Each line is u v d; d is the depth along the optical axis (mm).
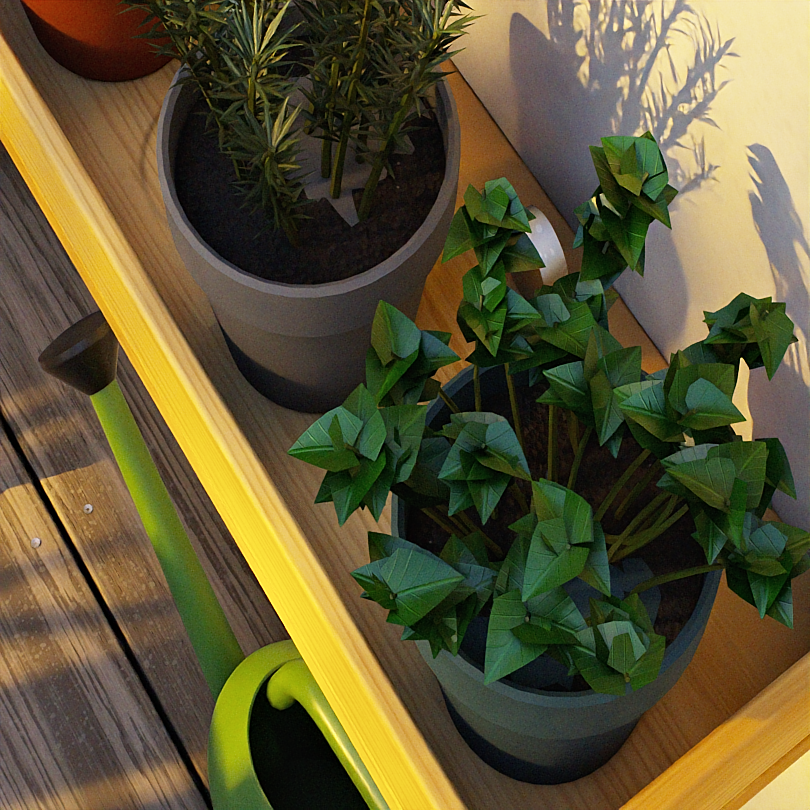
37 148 902
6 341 1786
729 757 771
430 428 713
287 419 886
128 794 1604
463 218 729
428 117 846
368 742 810
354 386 870
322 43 742
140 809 1598
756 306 702
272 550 821
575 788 812
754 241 788
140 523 1708
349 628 792
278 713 1548
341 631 792
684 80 785
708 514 655
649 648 647
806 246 756
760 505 690
